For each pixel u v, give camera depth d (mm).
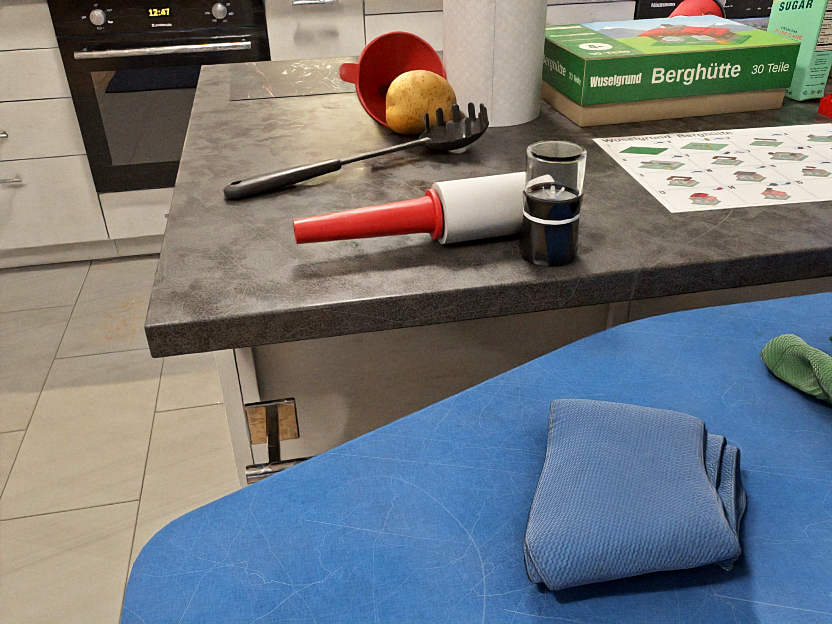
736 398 476
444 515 396
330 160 756
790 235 631
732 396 478
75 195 2379
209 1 2148
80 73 2179
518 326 831
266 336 550
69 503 1594
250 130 902
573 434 406
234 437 817
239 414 802
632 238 631
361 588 357
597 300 592
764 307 570
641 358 515
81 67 2172
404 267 594
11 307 2305
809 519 389
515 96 883
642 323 554
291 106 987
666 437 391
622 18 2430
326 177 765
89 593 1396
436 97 831
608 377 497
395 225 601
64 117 2252
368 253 616
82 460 1708
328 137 874
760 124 888
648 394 481
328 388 824
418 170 777
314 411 836
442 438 448
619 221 661
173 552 378
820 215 664
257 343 551
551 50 936
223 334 542
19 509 1582
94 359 2055
